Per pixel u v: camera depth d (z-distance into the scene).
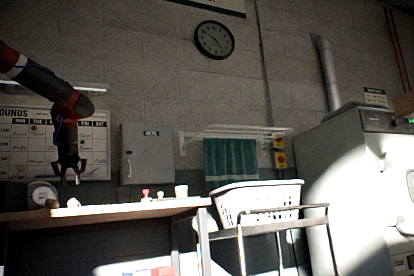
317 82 3.097
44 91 1.319
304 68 3.063
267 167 2.583
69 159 1.529
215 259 2.192
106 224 1.891
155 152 2.107
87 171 1.948
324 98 3.085
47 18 2.081
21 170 1.777
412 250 2.044
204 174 2.313
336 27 3.449
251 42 2.837
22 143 1.828
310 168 2.485
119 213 1.572
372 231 2.023
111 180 2.012
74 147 1.526
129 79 2.232
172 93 2.357
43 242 1.769
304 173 2.537
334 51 3.332
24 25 2.005
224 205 2.113
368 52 3.606
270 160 2.610
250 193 1.869
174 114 2.322
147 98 2.261
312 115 2.955
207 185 2.148
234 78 2.652
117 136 2.097
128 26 2.330
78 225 1.823
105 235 1.921
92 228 1.852
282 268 2.312
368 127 2.127
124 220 1.940
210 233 1.921
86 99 1.455
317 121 2.969
